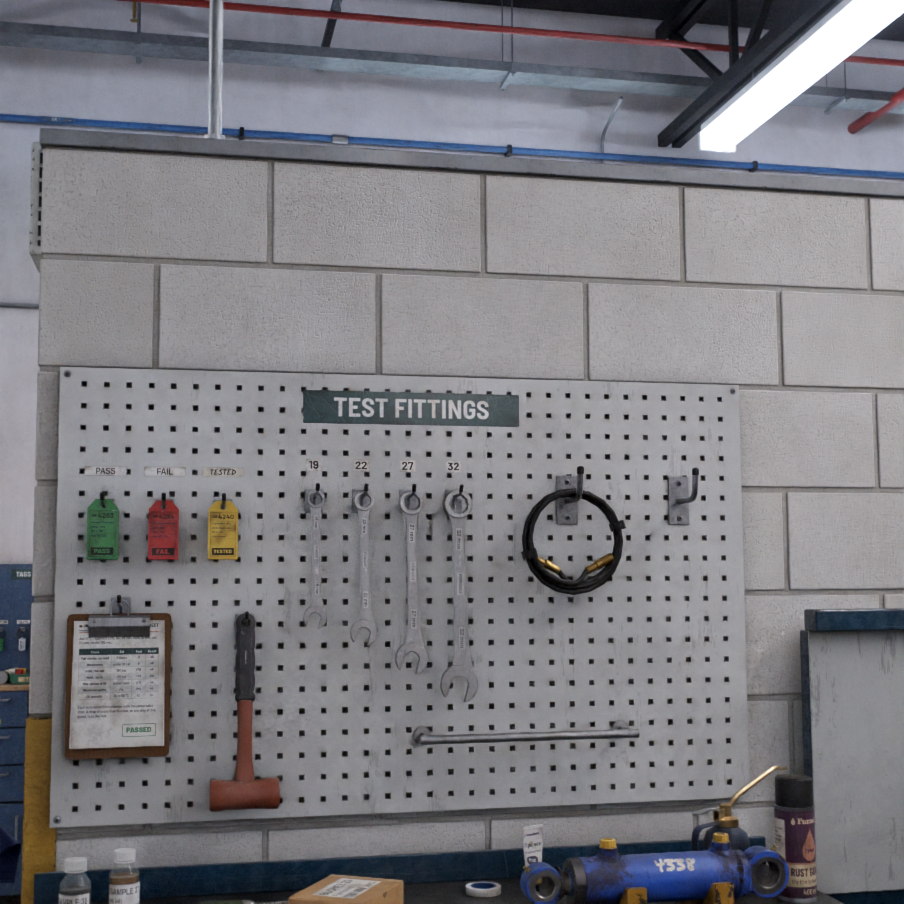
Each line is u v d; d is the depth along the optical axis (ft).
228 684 7.213
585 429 7.789
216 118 7.783
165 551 7.077
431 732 7.424
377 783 7.333
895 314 8.378
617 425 7.834
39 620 7.107
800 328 8.228
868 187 8.402
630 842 7.572
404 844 7.406
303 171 7.652
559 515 7.691
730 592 7.884
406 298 7.710
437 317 7.738
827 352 8.252
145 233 7.425
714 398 7.982
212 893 7.028
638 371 7.974
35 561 7.132
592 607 7.694
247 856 7.219
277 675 7.274
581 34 19.415
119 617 6.983
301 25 21.633
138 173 7.449
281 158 7.619
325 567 7.386
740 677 7.846
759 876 7.394
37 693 7.070
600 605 7.705
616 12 22.662
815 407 8.198
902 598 8.199
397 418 7.554
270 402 7.410
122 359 7.331
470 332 7.772
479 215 7.856
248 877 7.075
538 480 7.698
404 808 7.351
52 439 7.212
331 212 7.664
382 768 7.347
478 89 22.179
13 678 18.515
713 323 8.109
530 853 6.998
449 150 21.968
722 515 8.000
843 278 8.327
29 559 19.933
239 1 21.451
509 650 7.564
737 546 7.922
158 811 7.072
